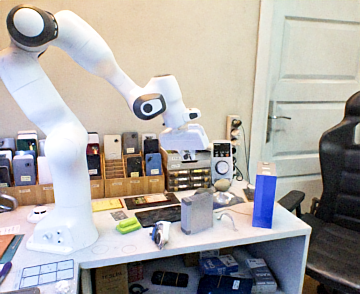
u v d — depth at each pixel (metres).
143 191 1.388
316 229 1.583
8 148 1.263
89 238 0.977
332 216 1.671
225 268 1.373
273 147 1.809
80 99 1.365
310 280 1.975
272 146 1.800
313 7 1.636
